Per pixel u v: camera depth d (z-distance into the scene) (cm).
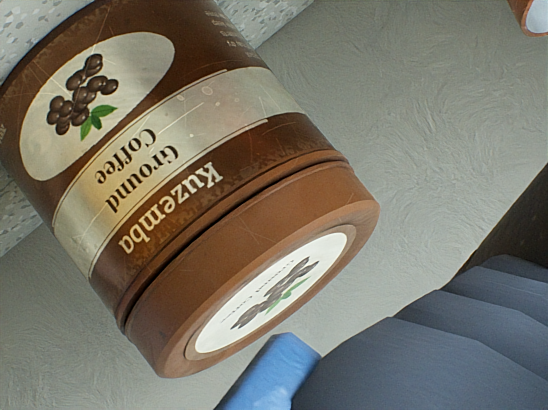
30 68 40.5
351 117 50.3
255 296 40.9
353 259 49.4
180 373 42.4
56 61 40.2
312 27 51.2
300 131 40.6
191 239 38.6
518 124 49.1
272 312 43.9
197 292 38.4
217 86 40.1
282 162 39.4
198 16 41.5
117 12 40.5
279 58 51.2
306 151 40.1
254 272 38.5
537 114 49.0
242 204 38.5
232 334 42.9
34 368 51.1
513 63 49.5
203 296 38.3
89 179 39.8
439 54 50.1
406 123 49.9
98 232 39.9
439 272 48.7
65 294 51.3
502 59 49.6
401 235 49.2
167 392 50.0
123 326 41.2
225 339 42.8
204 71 40.2
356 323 49.0
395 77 50.2
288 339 5.1
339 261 44.1
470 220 48.8
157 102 39.5
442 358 5.1
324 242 40.9
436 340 5.2
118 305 40.6
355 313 49.1
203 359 43.2
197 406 49.7
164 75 39.8
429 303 5.7
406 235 49.2
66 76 40.1
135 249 39.2
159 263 38.8
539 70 49.2
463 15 50.1
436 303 5.7
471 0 50.2
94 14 40.4
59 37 40.3
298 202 38.8
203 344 41.6
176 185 38.8
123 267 39.6
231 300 39.6
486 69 49.6
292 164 39.4
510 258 6.5
